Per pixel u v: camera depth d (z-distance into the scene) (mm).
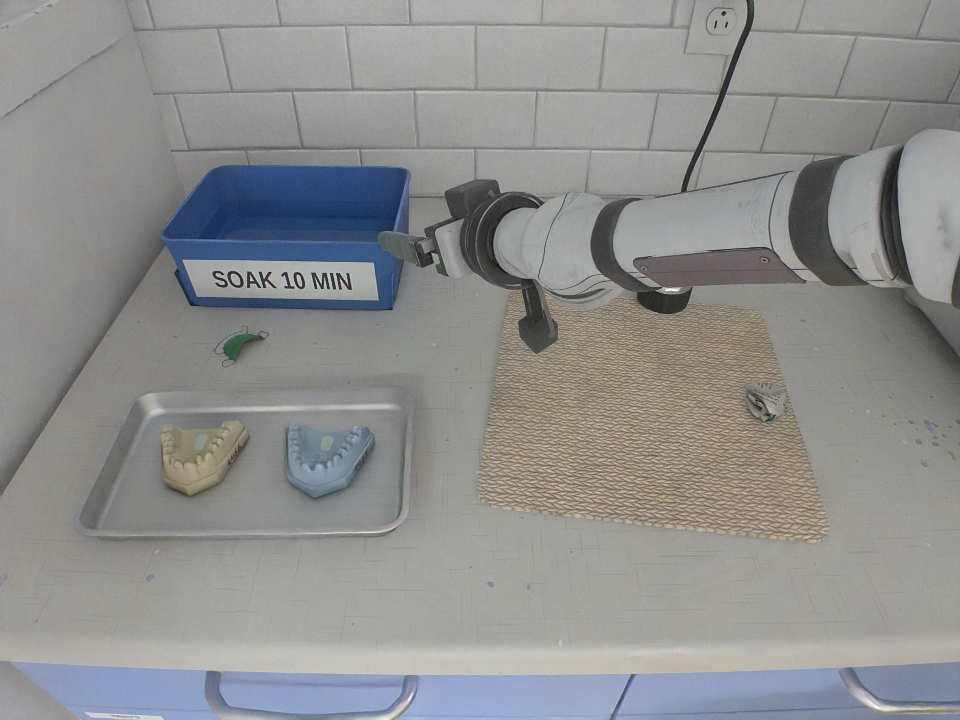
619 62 739
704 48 721
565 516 478
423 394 575
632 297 680
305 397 552
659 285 334
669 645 404
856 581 435
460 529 469
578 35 719
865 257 221
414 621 416
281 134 799
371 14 703
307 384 584
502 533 467
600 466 509
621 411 554
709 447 524
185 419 547
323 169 726
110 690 520
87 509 458
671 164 826
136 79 722
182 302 678
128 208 713
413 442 532
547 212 375
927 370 601
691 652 403
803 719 569
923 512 478
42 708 553
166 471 490
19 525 466
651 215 306
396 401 556
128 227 714
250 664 411
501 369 594
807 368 602
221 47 727
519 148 814
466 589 433
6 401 519
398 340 631
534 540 462
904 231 206
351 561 449
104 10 631
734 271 281
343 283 638
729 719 563
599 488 493
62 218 593
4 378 517
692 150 814
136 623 411
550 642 405
